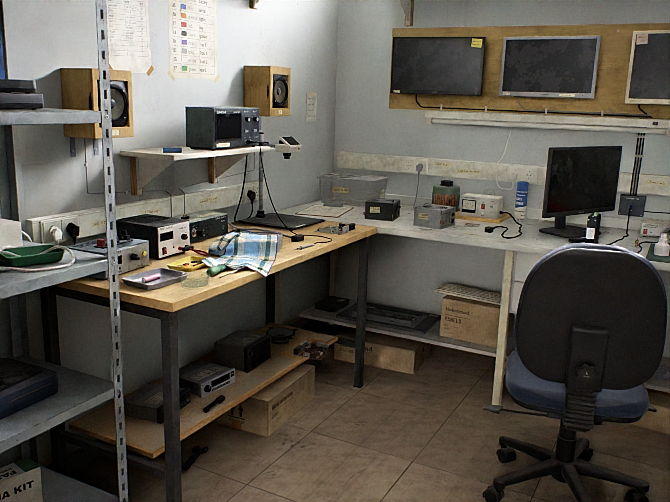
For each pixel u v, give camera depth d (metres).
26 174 2.115
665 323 1.919
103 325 2.488
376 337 3.512
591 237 2.683
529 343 2.047
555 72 3.113
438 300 3.769
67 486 2.098
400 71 3.430
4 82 1.655
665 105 3.045
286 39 3.312
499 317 2.900
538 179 3.357
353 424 2.846
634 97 2.973
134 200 2.544
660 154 3.108
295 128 3.496
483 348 3.209
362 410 2.975
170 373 1.951
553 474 2.366
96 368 2.486
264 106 3.012
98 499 2.037
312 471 2.480
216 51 2.850
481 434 2.794
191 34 2.699
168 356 1.942
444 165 3.574
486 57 3.381
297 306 3.764
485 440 2.746
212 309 3.068
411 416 2.933
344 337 3.499
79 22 2.216
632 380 1.989
